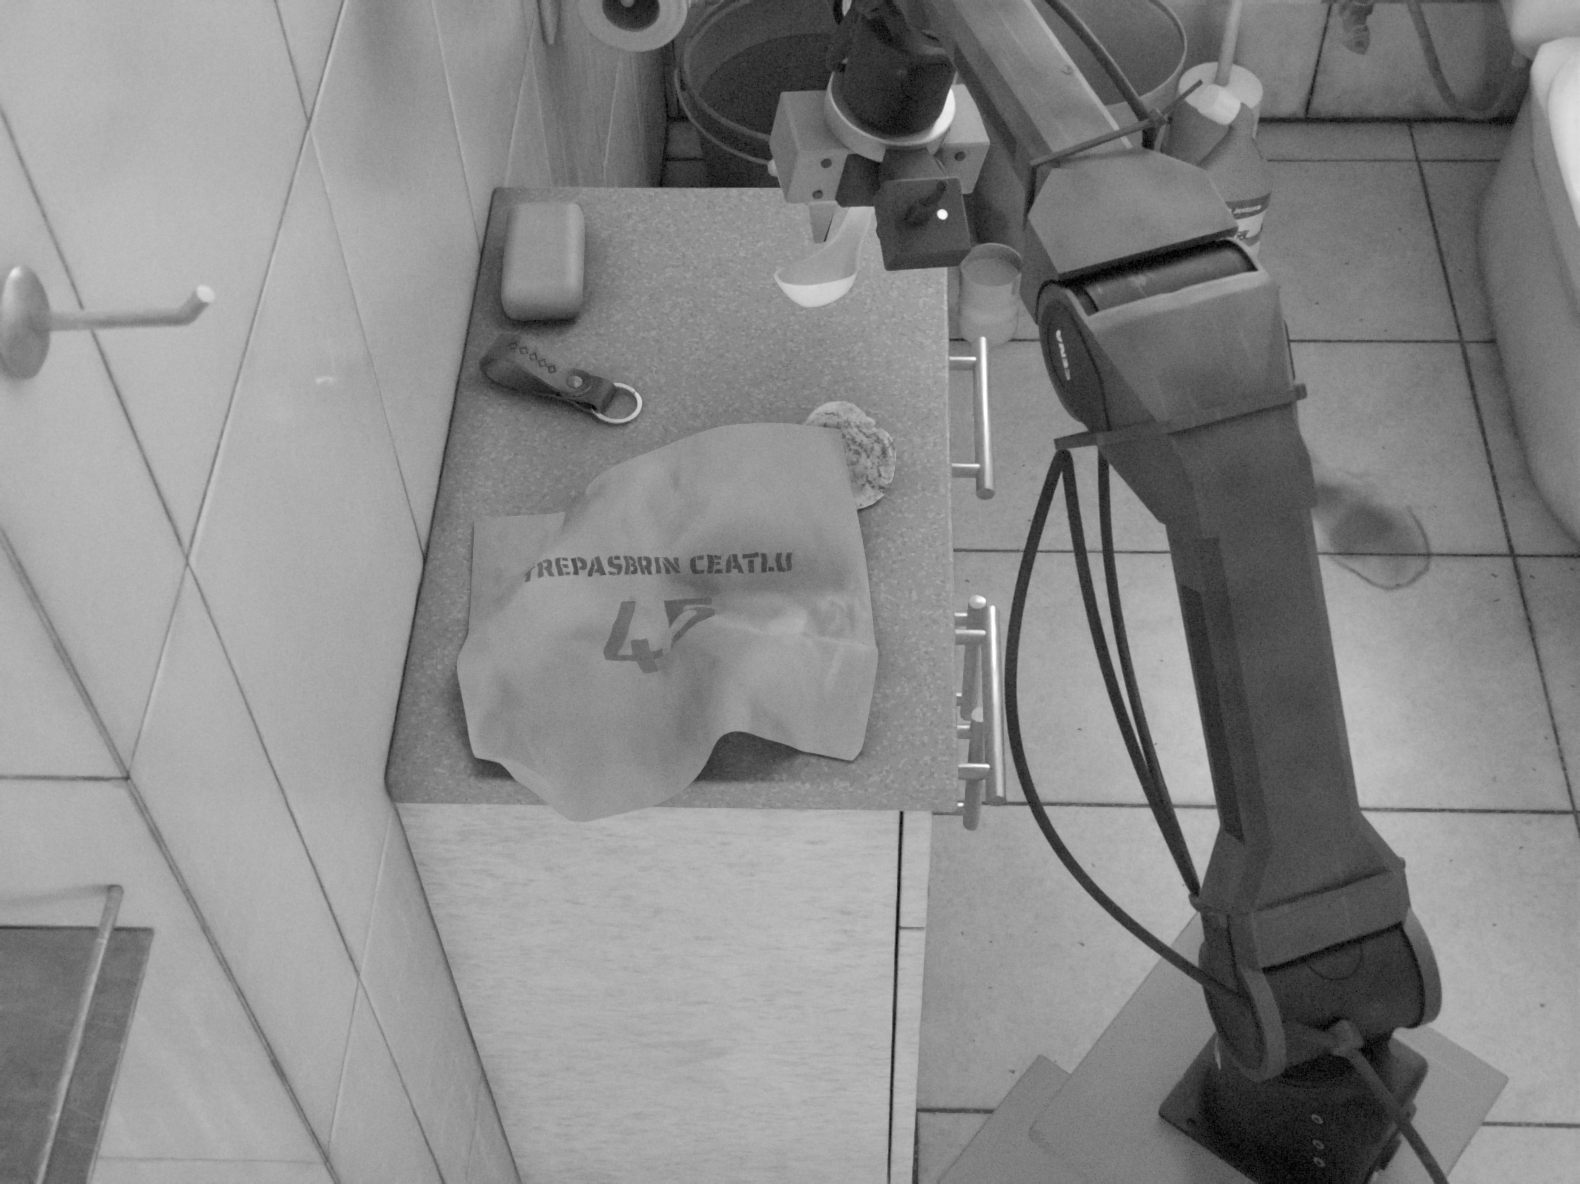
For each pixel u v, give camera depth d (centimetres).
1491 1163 163.8
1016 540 205.0
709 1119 139.6
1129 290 81.1
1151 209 83.2
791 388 122.4
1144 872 181.0
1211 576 79.4
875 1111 137.6
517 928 118.9
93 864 74.5
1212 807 185.2
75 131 64.6
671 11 155.5
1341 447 211.7
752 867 112.4
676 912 116.7
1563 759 187.4
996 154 217.2
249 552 82.9
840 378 122.9
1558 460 201.8
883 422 120.5
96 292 66.5
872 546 114.7
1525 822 183.2
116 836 72.9
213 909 78.9
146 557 71.2
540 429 120.9
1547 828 182.8
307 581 91.5
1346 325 222.7
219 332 79.0
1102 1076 96.9
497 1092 137.2
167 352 73.2
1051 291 82.7
